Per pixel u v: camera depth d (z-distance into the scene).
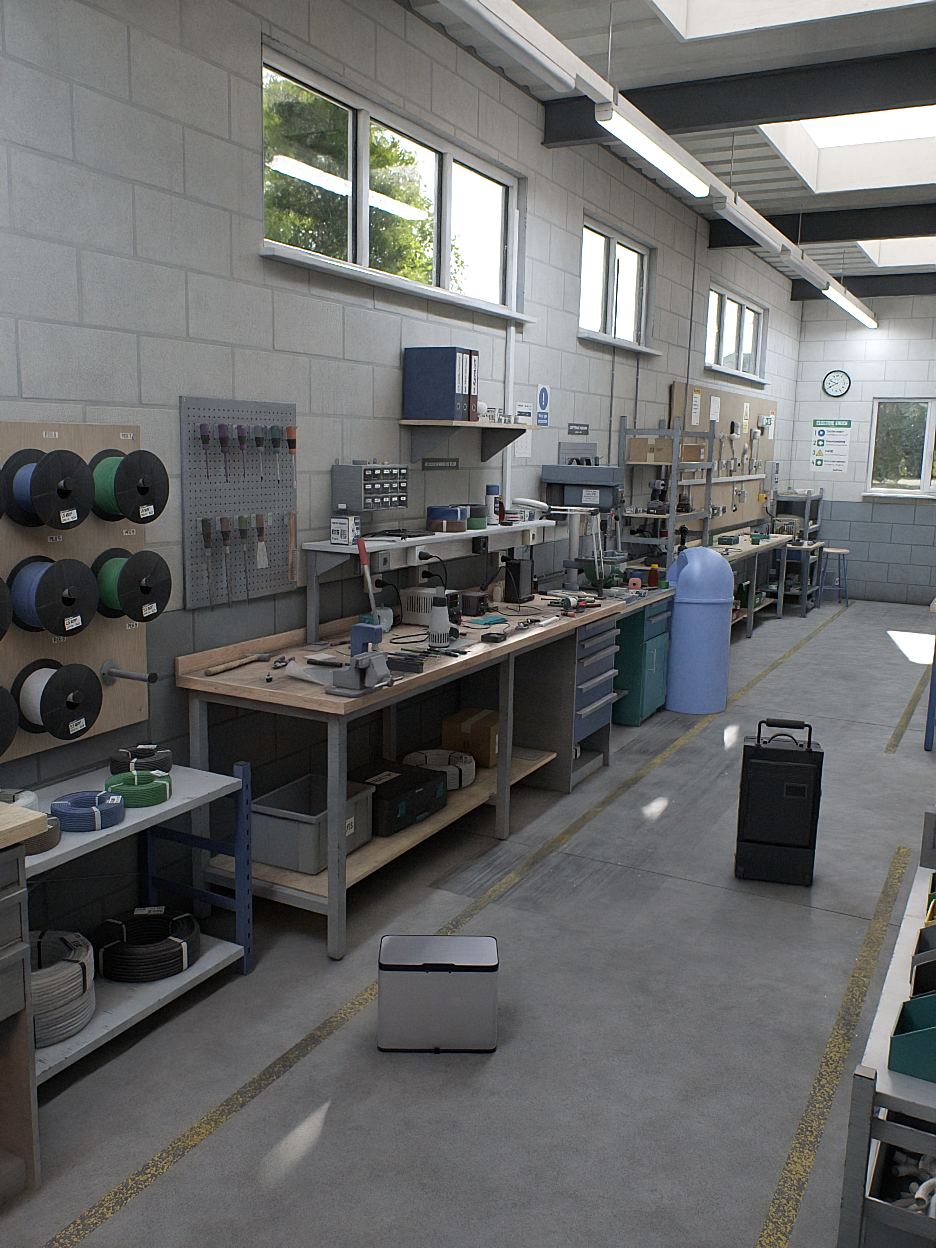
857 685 7.790
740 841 4.222
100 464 3.144
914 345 11.577
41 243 2.970
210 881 3.722
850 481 12.086
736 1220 2.377
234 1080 2.846
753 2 4.584
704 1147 2.622
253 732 4.031
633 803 5.115
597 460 6.728
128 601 3.147
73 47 2.999
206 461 3.571
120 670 3.298
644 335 7.623
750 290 9.939
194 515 3.603
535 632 4.588
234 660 3.856
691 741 6.210
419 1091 2.818
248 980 3.369
